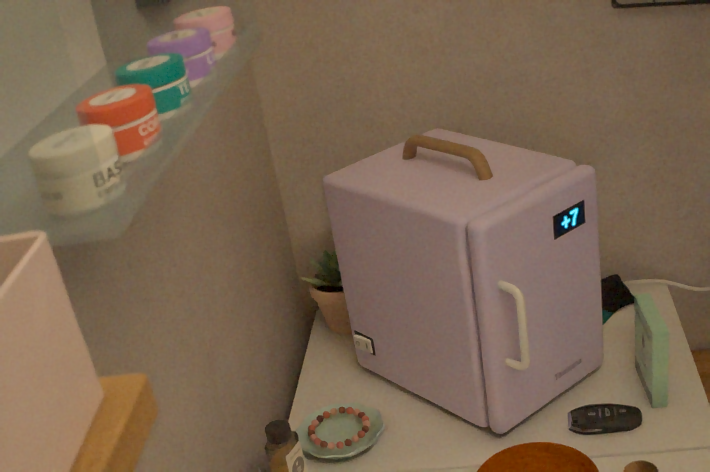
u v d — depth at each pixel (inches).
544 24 43.58
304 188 49.22
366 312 43.63
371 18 43.80
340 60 45.10
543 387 41.16
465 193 37.37
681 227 49.48
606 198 48.77
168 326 32.02
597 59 44.45
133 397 15.16
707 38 43.42
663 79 44.82
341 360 47.90
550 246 38.01
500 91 45.70
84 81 25.75
